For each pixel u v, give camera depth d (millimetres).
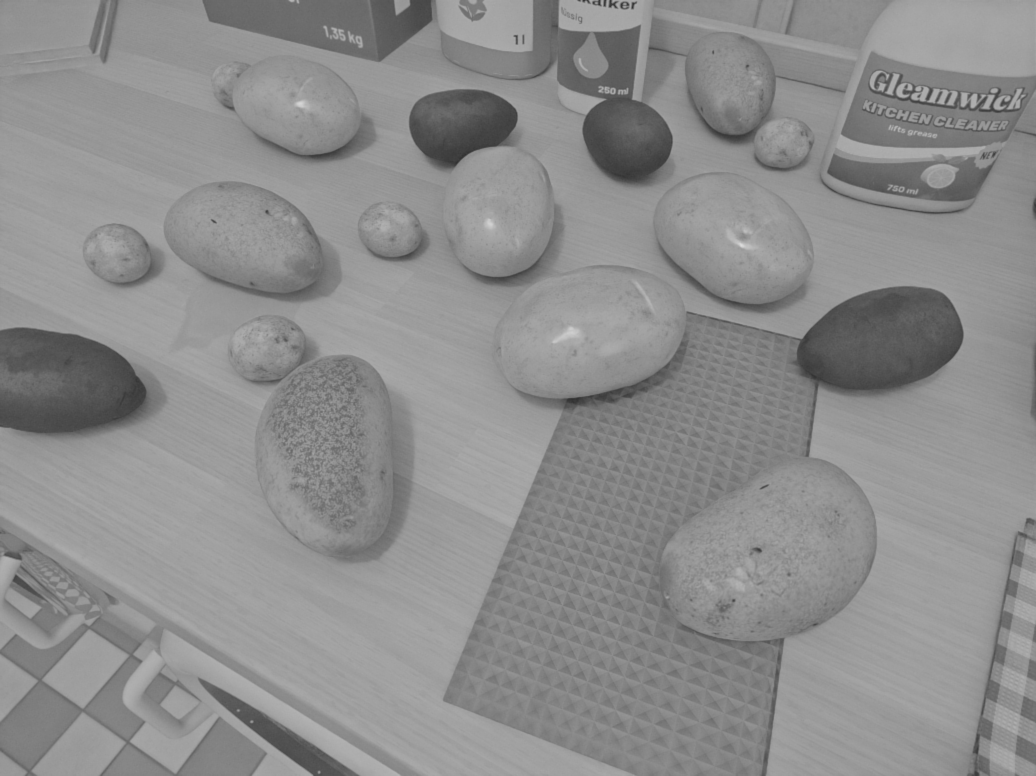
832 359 384
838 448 383
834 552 284
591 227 504
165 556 346
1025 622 318
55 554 363
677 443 383
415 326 443
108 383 374
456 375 418
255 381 416
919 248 487
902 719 297
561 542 346
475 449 384
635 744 289
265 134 543
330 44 668
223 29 705
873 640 318
